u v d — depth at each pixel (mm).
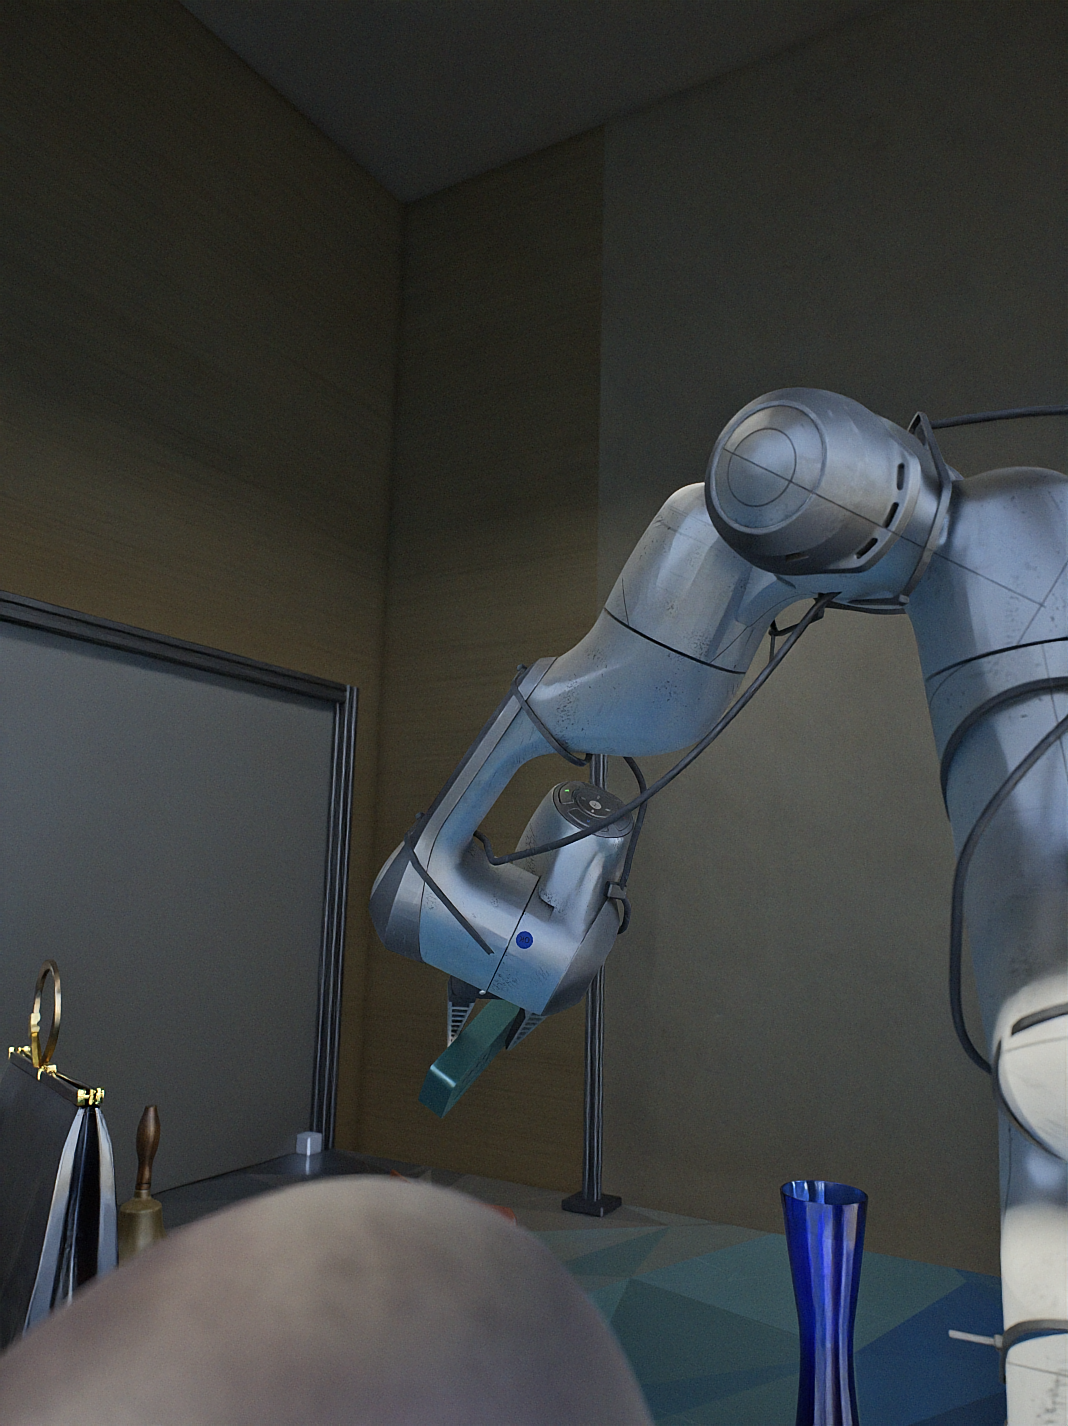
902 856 1438
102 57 1535
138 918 1378
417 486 2015
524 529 1864
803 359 1628
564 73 1794
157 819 1414
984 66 1545
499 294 1978
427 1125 1783
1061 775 495
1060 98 1479
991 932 492
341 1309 202
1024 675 512
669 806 1634
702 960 1568
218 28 1718
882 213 1595
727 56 1748
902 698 1470
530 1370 214
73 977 1290
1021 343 1457
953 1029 1371
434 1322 208
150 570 1551
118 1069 1338
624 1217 1327
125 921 1360
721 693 698
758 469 563
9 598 1213
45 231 1436
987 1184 1323
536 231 1954
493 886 767
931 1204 1354
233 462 1705
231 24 1709
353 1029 1865
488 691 1852
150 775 1408
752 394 1665
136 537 1533
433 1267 221
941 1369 922
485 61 1772
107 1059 1324
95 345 1494
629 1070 1603
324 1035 1642
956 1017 527
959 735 529
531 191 1975
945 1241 1339
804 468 550
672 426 1735
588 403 1832
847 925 1463
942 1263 1337
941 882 1406
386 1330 201
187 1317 198
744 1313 1034
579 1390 223
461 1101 1754
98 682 1346
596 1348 241
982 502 542
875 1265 1178
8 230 1389
